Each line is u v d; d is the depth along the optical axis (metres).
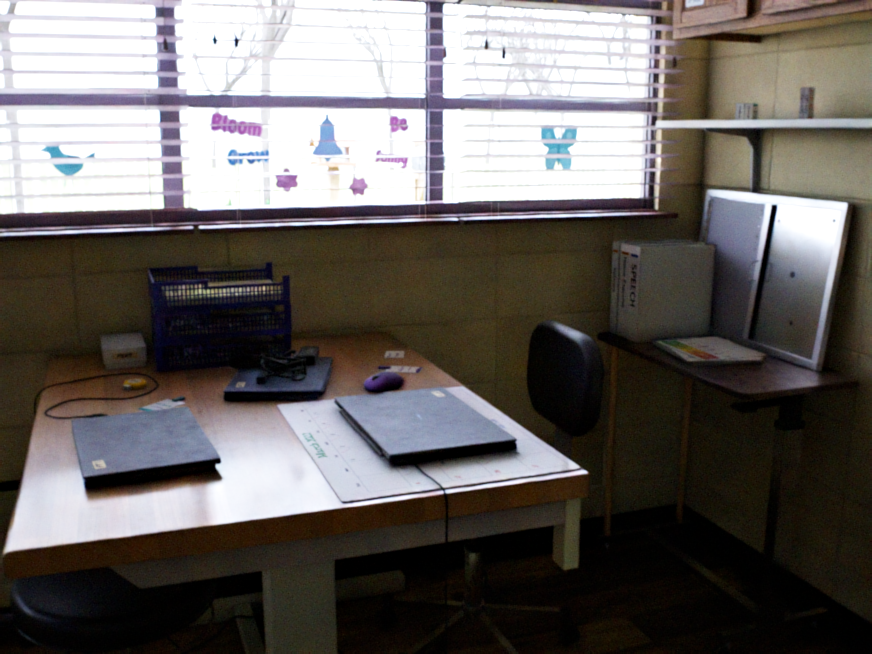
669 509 3.209
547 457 1.640
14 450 2.409
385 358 2.370
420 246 2.696
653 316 2.765
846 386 2.327
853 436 2.434
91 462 1.543
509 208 2.806
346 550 1.467
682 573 2.917
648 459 3.138
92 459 1.558
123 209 2.333
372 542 1.480
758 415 2.805
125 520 1.368
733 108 2.814
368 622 2.621
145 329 2.468
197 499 1.450
